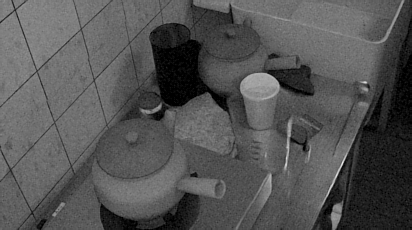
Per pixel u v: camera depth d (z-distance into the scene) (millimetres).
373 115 2418
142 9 1435
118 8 1334
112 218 1155
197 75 1595
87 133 1377
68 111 1284
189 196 1179
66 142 1310
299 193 1282
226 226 1124
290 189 1292
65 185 1355
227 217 1139
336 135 1395
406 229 2007
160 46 1474
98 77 1351
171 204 1052
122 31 1384
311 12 2048
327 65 1549
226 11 1593
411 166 2206
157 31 1439
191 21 1690
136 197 1015
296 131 1405
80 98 1311
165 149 1031
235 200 1167
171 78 1438
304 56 1568
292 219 1234
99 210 1176
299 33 1517
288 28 1524
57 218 1169
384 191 2135
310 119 1434
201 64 1474
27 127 1172
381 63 1490
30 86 1138
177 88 1461
